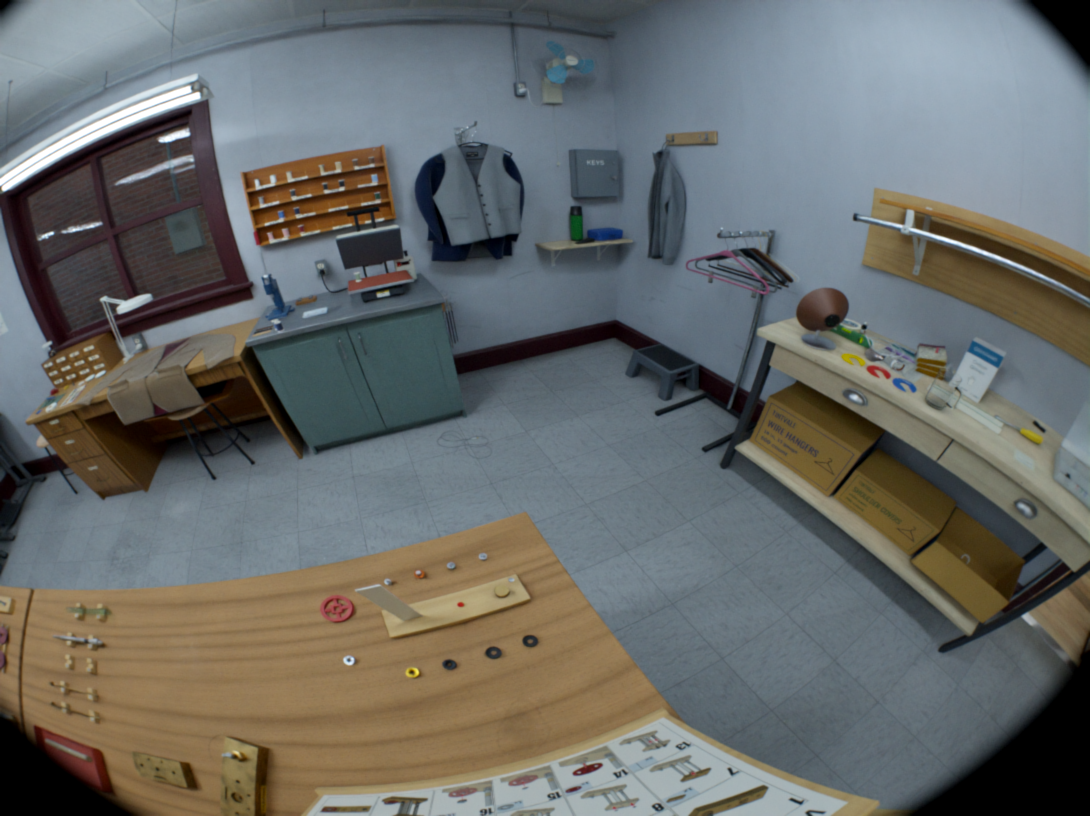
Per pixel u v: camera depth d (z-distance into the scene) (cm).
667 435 189.5
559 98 177.4
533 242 230.8
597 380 242.5
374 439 200.5
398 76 144.8
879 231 96.1
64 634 19.4
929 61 38.9
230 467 177.4
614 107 194.8
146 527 128.0
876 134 77.9
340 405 177.6
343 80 135.7
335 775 16.2
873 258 102.9
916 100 54.9
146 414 128.7
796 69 87.9
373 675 32.8
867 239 102.2
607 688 30.8
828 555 106.2
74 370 128.6
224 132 126.3
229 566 117.2
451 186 171.1
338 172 159.8
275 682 28.8
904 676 44.1
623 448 182.7
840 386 97.2
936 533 69.0
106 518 126.4
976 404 64.8
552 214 224.7
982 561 57.2
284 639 36.1
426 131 169.4
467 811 11.3
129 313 154.0
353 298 179.1
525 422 208.0
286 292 188.2
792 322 123.9
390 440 199.3
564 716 27.5
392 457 186.5
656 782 12.2
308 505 155.0
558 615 42.2
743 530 127.9
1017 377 57.9
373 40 126.2
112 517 128.3
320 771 16.3
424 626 39.7
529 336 268.6
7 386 111.6
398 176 178.7
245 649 32.8
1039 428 45.8
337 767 17.6
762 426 142.7
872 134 79.4
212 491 158.8
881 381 83.4
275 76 119.4
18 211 79.5
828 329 104.8
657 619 99.0
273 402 171.8
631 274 254.1
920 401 72.1
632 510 146.6
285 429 175.9
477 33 141.3
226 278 174.3
